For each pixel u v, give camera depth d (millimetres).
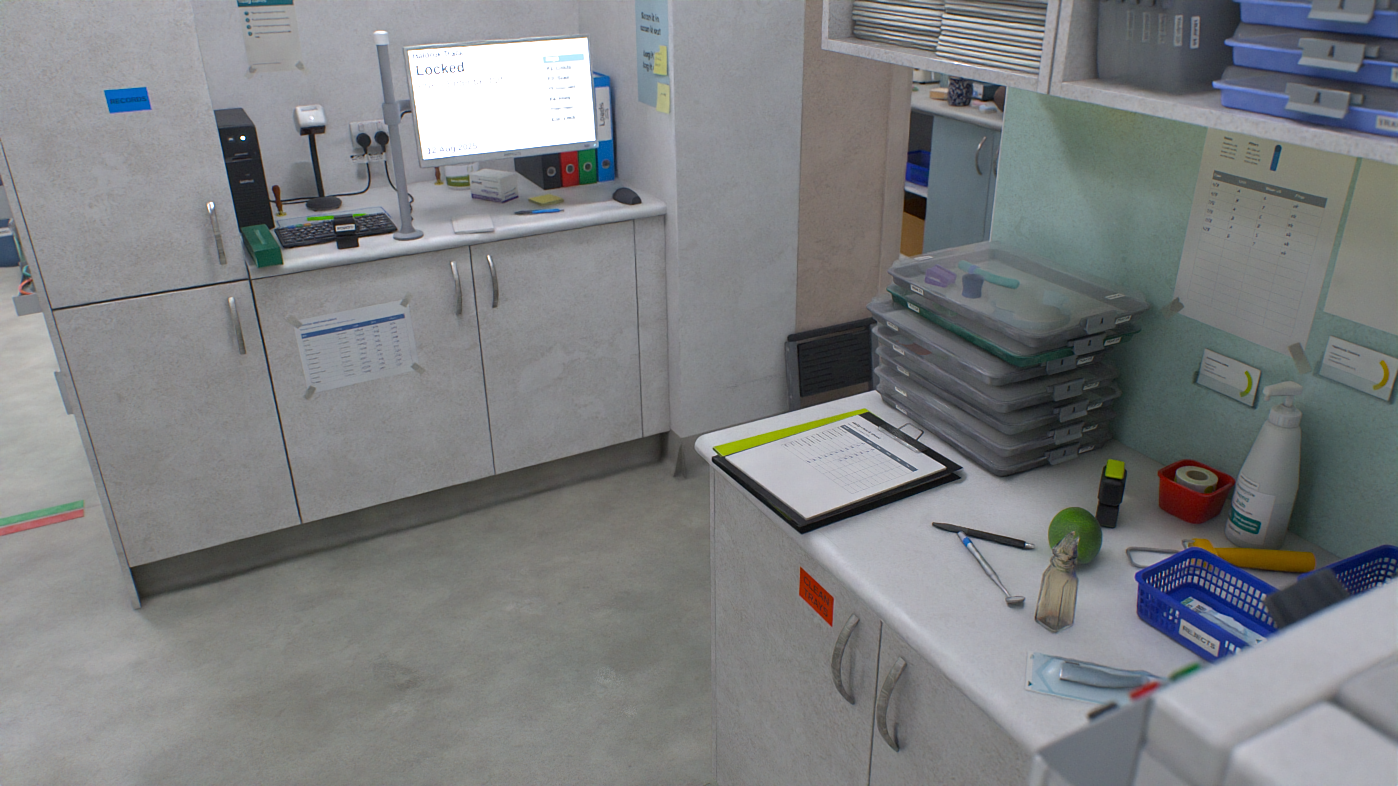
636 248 3058
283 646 2621
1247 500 1383
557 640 2627
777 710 1709
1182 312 1524
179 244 2479
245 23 2898
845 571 1386
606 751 2284
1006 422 1539
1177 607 1217
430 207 3023
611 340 3137
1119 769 490
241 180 2746
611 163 3253
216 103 2940
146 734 2350
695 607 2740
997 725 1155
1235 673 472
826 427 1700
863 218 3312
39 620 2730
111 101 2304
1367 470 1328
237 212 2771
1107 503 1445
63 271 2387
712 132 2944
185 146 2406
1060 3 1141
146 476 2648
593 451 3344
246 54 2928
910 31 1423
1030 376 1538
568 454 3221
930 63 1343
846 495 1508
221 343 2610
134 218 2413
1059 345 1541
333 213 2979
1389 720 439
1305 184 1318
